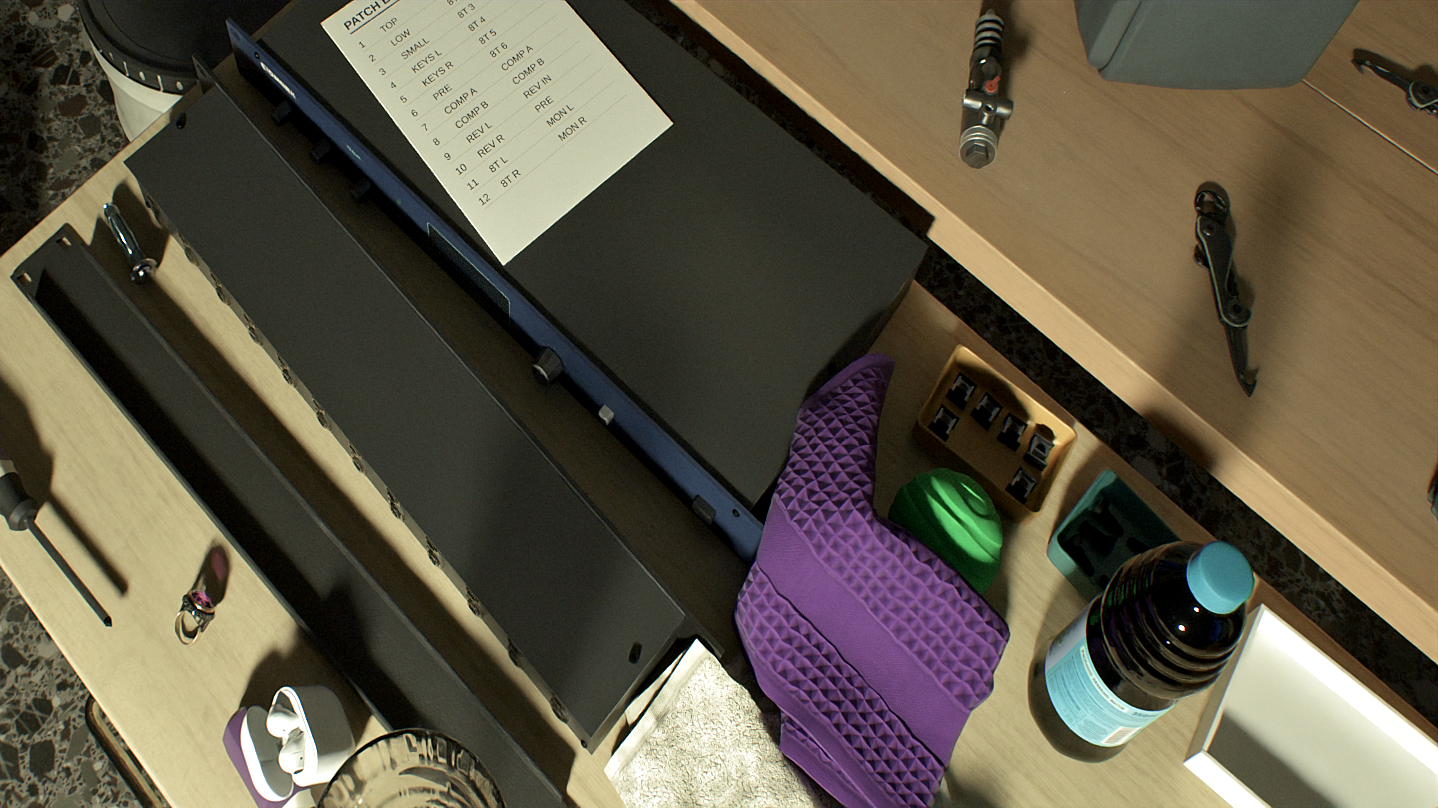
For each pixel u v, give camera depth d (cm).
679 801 61.0
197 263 75.2
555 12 80.8
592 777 63.1
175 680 64.9
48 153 172.5
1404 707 65.6
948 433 71.9
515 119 76.8
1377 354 70.7
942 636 61.0
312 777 59.2
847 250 73.0
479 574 63.5
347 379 68.5
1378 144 77.5
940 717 60.7
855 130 77.2
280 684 64.9
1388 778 63.6
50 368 73.1
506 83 78.1
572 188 74.5
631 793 61.6
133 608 66.6
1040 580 68.4
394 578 67.7
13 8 184.4
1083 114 78.1
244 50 80.4
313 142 80.7
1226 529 150.7
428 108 77.0
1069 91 79.0
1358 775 63.6
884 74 79.3
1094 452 72.0
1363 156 77.1
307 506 68.0
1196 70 76.6
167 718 64.0
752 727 61.3
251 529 68.5
